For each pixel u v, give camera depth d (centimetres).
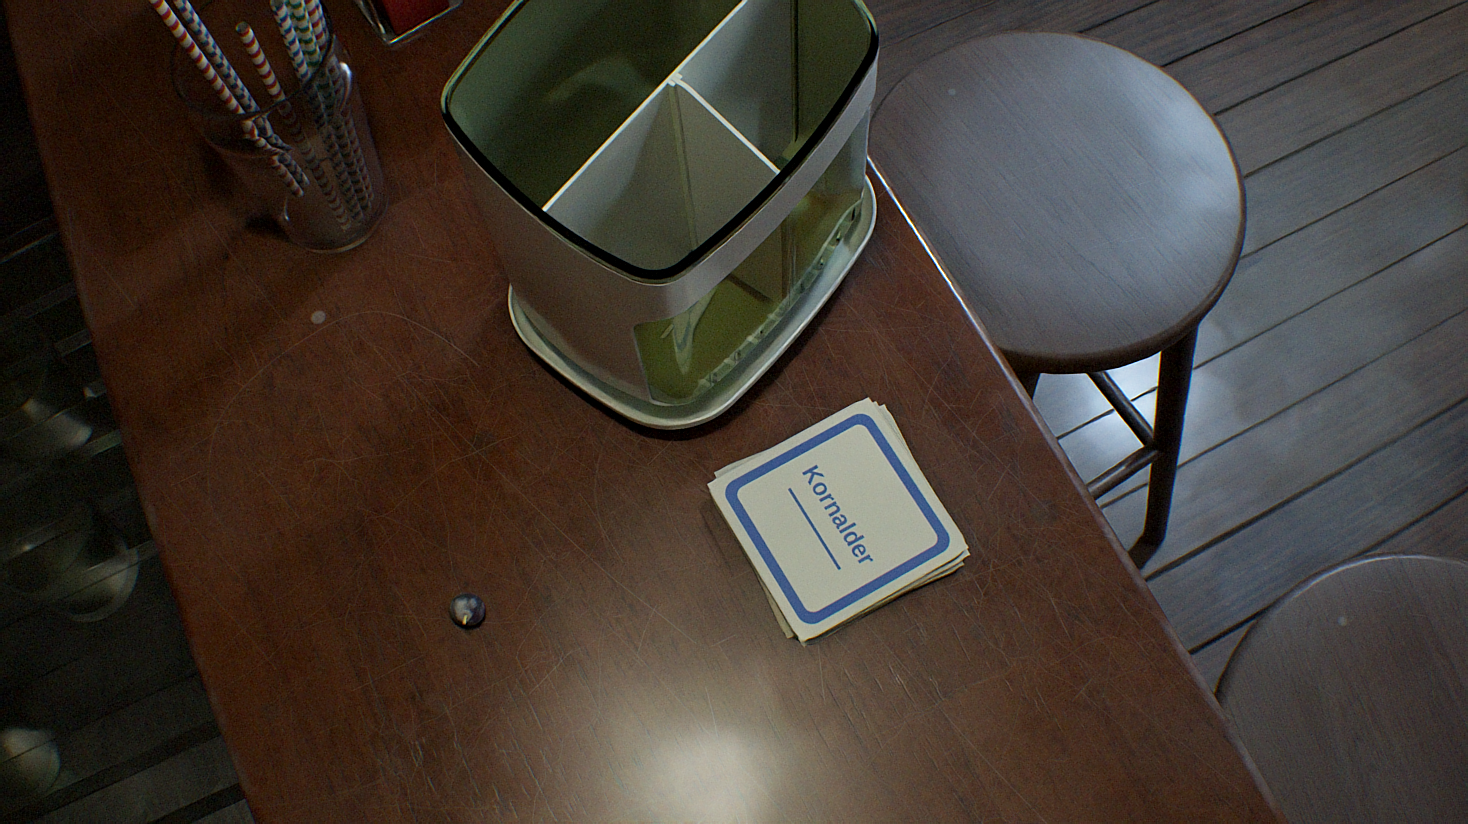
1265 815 64.6
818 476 72.0
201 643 71.1
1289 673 100.8
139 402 76.9
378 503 73.7
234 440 75.6
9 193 217.4
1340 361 192.2
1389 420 188.3
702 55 63.2
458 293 78.3
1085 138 120.3
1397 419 188.2
